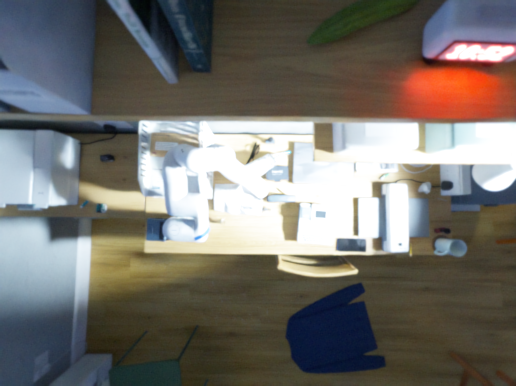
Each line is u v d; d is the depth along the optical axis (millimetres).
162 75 374
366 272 1914
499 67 375
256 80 374
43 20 292
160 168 1011
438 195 1205
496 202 1220
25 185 1030
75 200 1174
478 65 375
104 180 1209
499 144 598
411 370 1874
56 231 1622
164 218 1193
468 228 1932
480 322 1893
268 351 1881
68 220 1720
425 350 1882
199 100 372
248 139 1221
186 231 883
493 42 320
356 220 1199
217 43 377
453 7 312
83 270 1850
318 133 715
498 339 1887
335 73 374
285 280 1911
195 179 1009
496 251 1923
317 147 712
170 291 1906
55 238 1615
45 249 1543
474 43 324
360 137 599
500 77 374
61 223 1661
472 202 1220
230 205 1181
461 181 1083
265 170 1092
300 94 373
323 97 372
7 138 1041
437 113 371
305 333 1882
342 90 373
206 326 1891
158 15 302
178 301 1902
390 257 1920
